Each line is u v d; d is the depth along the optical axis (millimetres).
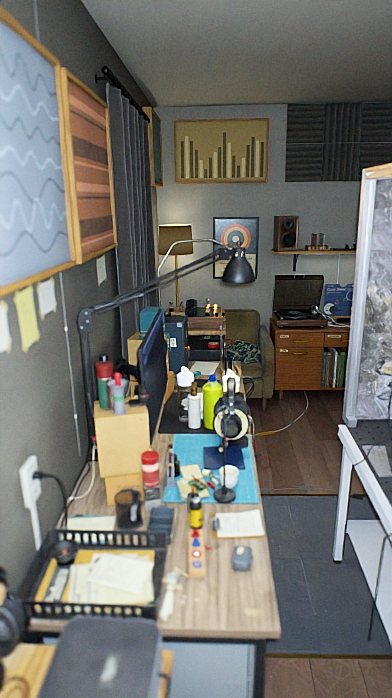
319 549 2313
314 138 3746
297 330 3805
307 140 3752
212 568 1241
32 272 1135
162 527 1367
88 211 1615
